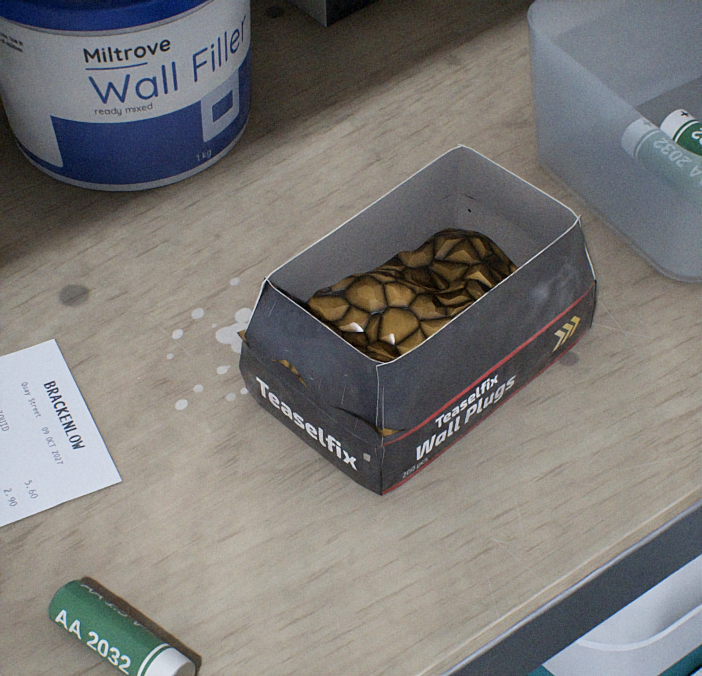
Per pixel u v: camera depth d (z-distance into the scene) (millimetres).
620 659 681
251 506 516
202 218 611
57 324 574
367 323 547
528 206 550
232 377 555
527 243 570
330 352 498
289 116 652
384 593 492
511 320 519
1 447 534
